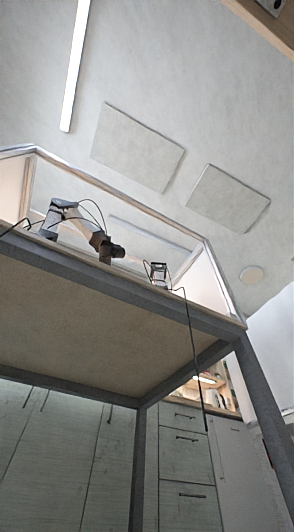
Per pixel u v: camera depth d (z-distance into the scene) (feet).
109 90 6.568
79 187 8.494
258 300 12.235
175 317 2.199
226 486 4.040
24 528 2.671
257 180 8.084
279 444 1.590
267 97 6.538
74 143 7.517
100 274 1.959
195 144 7.403
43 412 3.627
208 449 4.394
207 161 7.730
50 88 6.588
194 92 6.525
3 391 3.597
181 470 3.900
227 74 6.242
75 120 7.088
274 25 0.874
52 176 8.262
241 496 4.028
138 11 5.541
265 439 1.694
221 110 6.780
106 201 8.821
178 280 5.124
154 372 3.326
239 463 4.471
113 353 3.005
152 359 3.072
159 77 6.337
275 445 1.612
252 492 4.166
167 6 5.470
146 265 5.022
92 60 6.157
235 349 2.360
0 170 2.993
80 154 7.734
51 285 2.186
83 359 3.145
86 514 2.988
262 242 9.793
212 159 7.683
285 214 8.900
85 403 4.013
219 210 8.781
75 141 7.477
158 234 9.723
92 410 3.979
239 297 12.135
